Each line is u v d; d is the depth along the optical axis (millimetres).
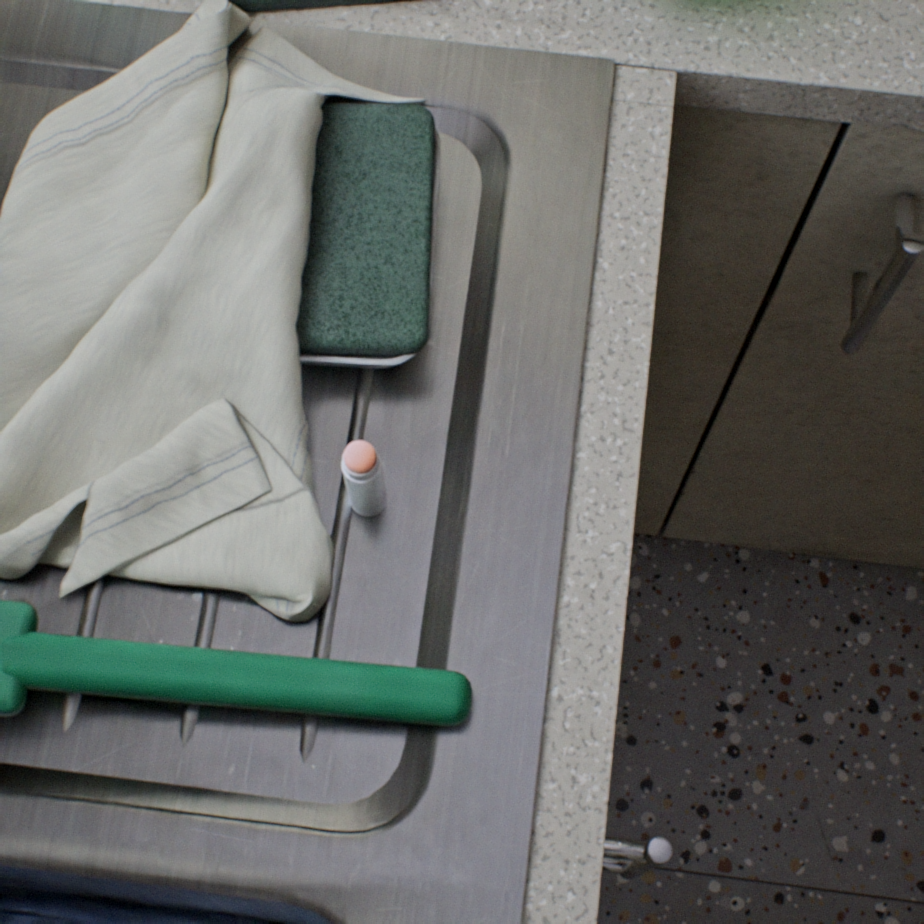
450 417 662
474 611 627
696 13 724
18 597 636
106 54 713
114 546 627
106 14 721
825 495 1290
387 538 644
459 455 654
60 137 691
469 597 629
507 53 714
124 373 646
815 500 1306
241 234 634
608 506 645
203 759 615
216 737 617
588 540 640
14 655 583
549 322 669
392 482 653
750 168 802
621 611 630
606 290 677
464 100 705
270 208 637
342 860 595
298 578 617
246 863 595
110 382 645
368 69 711
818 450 1189
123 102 696
